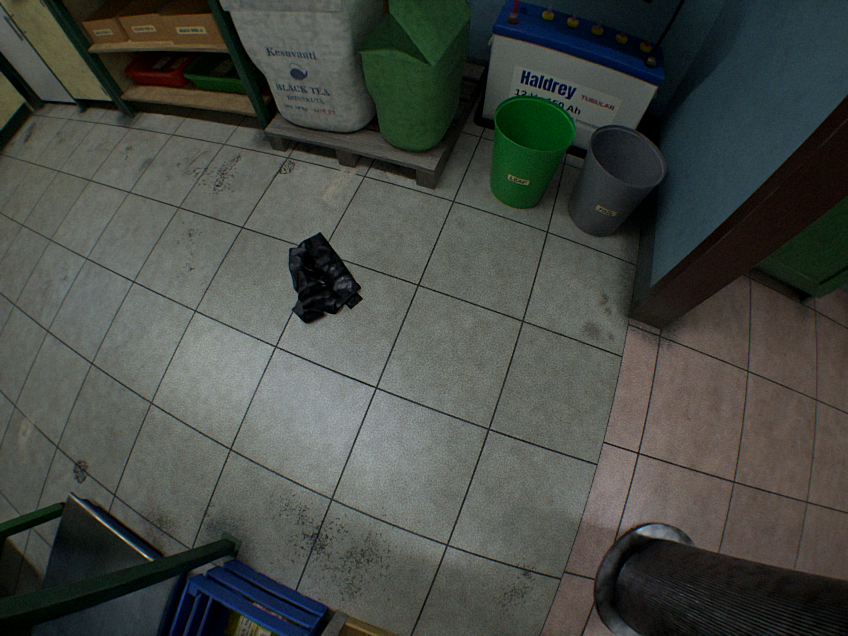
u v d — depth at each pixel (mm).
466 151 1255
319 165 1242
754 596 399
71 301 1083
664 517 854
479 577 823
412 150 1105
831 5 334
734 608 414
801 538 792
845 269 818
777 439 906
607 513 867
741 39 644
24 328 1049
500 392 981
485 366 1005
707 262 711
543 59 982
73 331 1045
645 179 993
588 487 892
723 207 660
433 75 832
